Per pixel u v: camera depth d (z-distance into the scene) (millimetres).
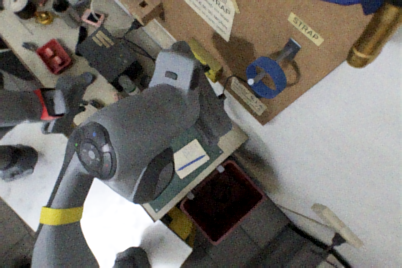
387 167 376
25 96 531
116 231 1064
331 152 486
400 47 228
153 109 270
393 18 125
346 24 237
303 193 881
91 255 364
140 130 247
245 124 833
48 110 574
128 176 268
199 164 894
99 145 229
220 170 950
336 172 534
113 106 254
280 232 1681
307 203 940
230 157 1729
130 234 1058
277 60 319
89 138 233
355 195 542
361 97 313
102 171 241
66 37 1036
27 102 527
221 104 436
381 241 616
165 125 279
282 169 872
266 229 1691
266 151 869
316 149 531
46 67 986
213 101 418
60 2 915
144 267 976
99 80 991
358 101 323
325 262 1090
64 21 1002
